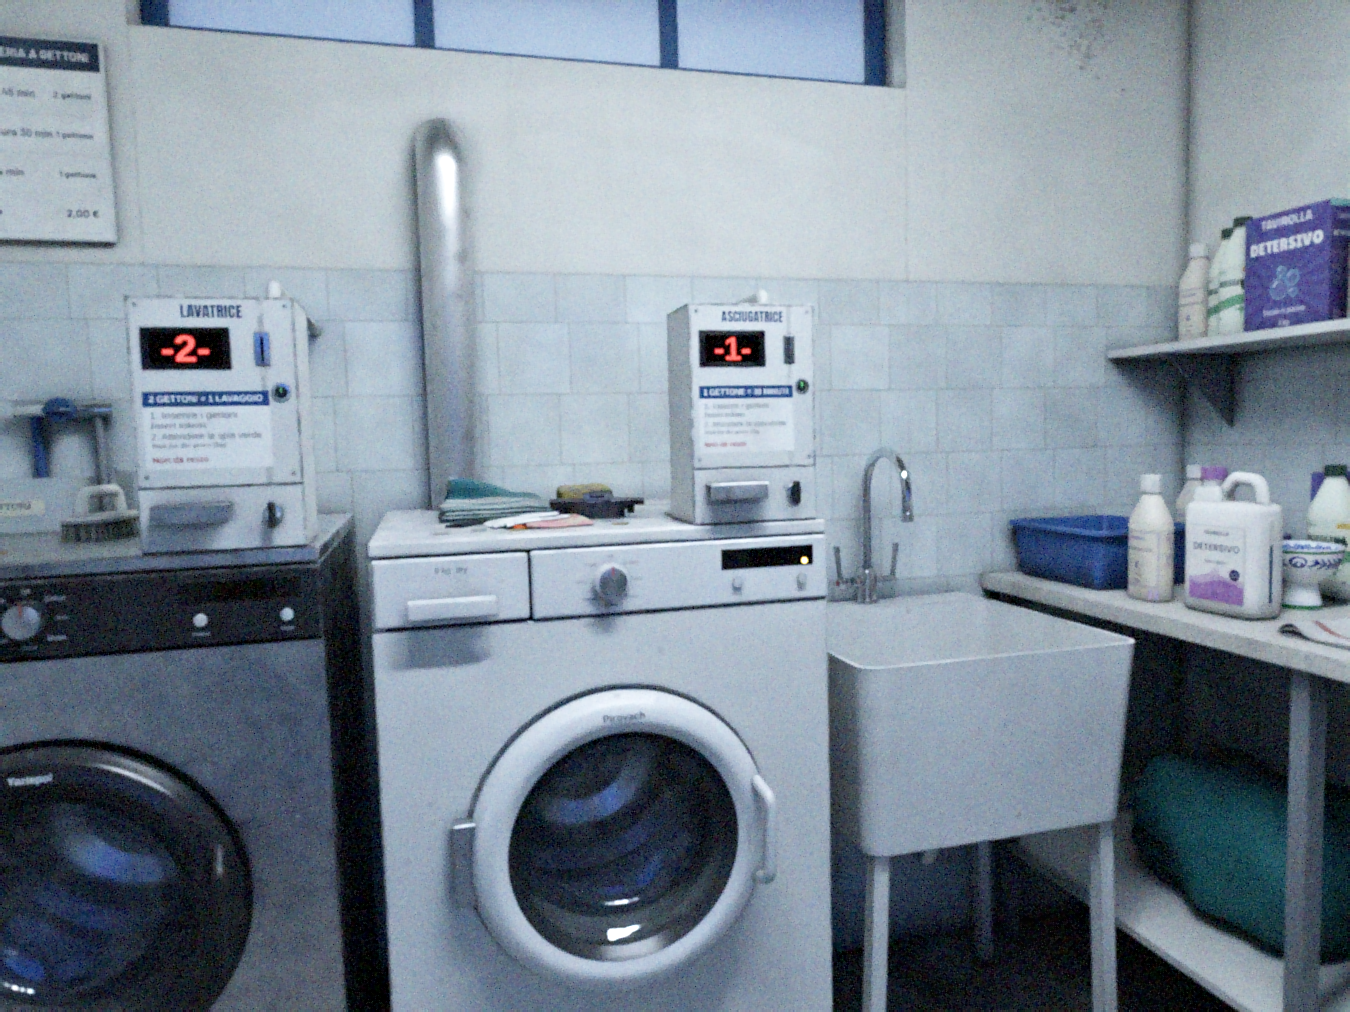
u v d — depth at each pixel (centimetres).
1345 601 181.3
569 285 196.5
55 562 117.0
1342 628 151.8
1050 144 226.0
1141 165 233.3
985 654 214.3
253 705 124.5
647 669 138.9
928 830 161.8
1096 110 228.8
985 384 224.9
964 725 161.1
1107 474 236.0
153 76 173.9
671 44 209.8
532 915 133.5
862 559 213.0
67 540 140.1
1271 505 165.2
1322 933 169.4
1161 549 184.0
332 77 182.1
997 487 227.7
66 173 169.5
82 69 169.1
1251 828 177.0
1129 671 169.5
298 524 124.4
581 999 139.6
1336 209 182.0
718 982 145.4
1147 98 232.5
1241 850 176.5
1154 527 184.1
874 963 162.6
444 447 181.9
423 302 182.4
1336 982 167.6
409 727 130.1
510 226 193.1
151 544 119.8
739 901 140.4
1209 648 236.7
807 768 147.1
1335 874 168.7
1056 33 224.4
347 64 182.7
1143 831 208.9
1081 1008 200.7
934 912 230.9
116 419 175.5
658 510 169.9
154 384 118.9
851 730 161.4
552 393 197.1
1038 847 224.4
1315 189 203.8
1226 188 226.1
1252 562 164.3
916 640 210.6
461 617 128.2
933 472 222.7
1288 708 215.5
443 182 178.1
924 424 221.2
